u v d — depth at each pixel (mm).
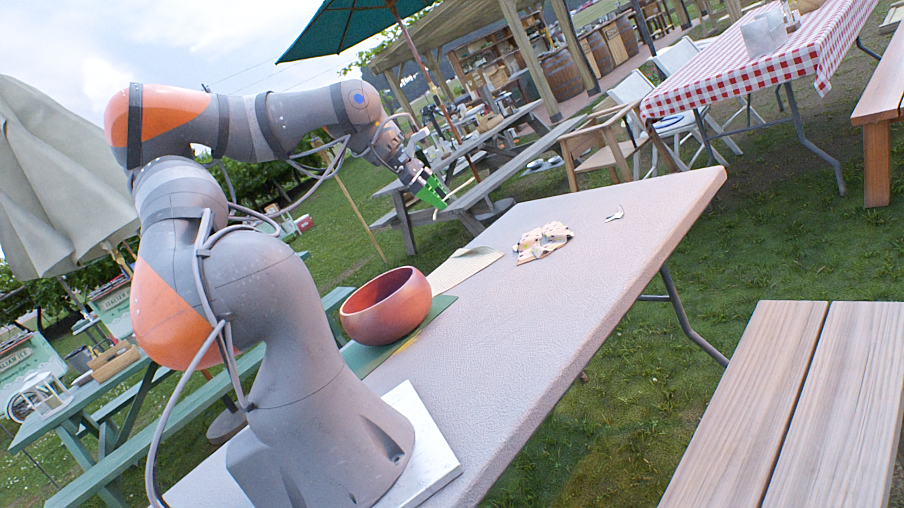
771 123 2157
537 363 833
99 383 2548
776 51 1962
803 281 1757
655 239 1026
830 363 878
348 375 741
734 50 2394
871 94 1833
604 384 1797
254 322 642
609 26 10525
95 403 5803
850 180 2183
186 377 579
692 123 2658
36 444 5306
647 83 3033
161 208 711
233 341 640
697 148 3566
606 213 1292
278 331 663
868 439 723
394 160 1033
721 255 2173
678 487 812
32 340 6636
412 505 661
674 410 1528
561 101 9788
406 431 771
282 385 667
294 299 668
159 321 604
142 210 735
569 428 1683
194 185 751
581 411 1729
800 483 718
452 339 1071
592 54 10151
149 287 624
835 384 835
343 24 4593
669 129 2756
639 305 2141
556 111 7770
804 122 3032
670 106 2280
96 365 2600
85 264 11513
